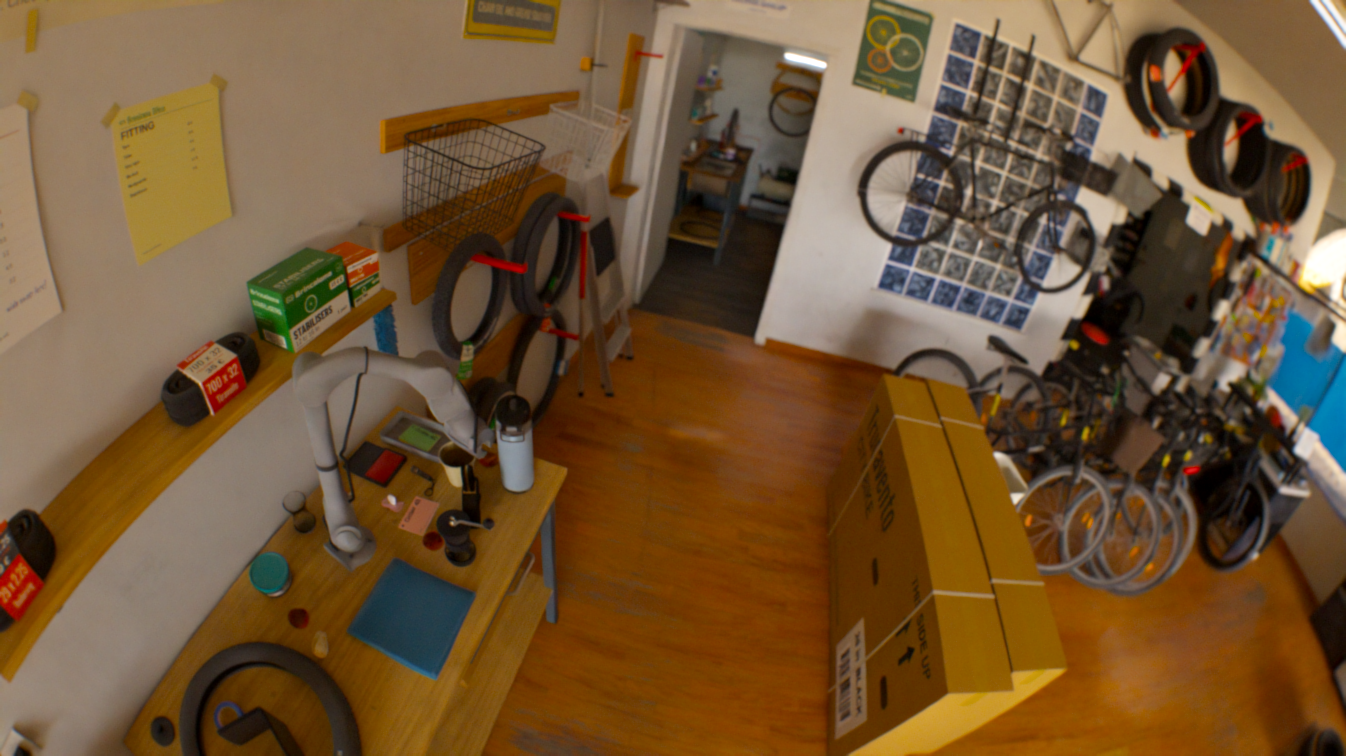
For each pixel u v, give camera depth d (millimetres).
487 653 1181
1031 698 1388
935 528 1315
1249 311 2554
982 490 1487
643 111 3036
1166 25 1919
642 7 2408
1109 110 2354
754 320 3967
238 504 684
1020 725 1280
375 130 919
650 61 2876
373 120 901
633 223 3394
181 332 528
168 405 443
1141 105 2141
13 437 180
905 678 1045
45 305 246
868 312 3388
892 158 2882
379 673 631
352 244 886
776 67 5801
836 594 1803
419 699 618
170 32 347
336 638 654
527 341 2012
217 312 607
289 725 464
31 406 221
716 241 4893
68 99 214
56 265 260
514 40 1352
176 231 482
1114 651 1532
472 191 1394
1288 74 1354
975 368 3418
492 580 884
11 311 183
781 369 3406
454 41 1077
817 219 3162
